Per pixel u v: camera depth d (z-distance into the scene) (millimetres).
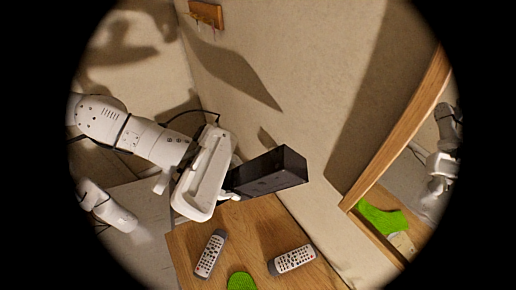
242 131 767
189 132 1656
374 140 233
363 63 204
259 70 428
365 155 256
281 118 430
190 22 804
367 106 223
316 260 533
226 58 584
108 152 1283
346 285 470
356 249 367
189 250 555
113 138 262
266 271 513
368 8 169
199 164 321
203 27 664
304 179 294
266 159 309
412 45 149
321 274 501
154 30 1015
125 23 894
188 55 1172
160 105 1341
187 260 531
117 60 990
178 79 1302
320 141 337
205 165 329
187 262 526
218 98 903
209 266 504
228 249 562
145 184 833
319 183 399
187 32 939
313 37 252
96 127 244
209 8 503
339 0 192
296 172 286
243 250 560
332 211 396
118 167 1412
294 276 501
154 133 288
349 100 244
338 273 498
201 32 712
